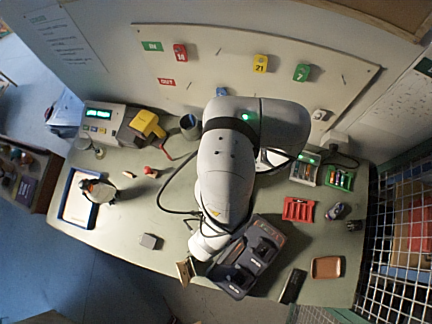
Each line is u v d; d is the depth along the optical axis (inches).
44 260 59.13
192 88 24.49
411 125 18.96
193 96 26.17
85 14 15.16
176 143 31.94
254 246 25.25
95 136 31.18
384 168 28.37
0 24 110.56
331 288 24.94
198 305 55.42
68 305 54.51
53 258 59.46
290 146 11.93
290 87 20.11
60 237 61.79
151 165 31.03
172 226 28.33
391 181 30.55
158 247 27.51
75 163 31.63
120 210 29.13
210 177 9.45
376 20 10.11
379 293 38.80
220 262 24.48
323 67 16.19
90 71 24.78
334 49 14.31
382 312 37.10
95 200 25.01
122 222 28.61
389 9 9.06
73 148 32.51
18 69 91.72
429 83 12.90
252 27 14.85
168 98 27.88
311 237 27.25
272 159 17.44
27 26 16.19
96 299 55.63
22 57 95.34
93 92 30.90
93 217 28.88
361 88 16.81
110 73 24.91
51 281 56.88
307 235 27.36
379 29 11.07
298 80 17.96
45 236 61.83
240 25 14.92
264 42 15.54
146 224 28.48
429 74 12.13
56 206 29.48
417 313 31.98
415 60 11.87
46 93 82.15
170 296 56.33
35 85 84.93
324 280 25.36
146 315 54.43
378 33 11.40
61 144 72.75
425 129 18.59
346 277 25.24
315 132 27.93
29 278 56.76
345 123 23.69
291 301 24.77
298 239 27.26
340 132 25.70
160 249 27.42
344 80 15.80
